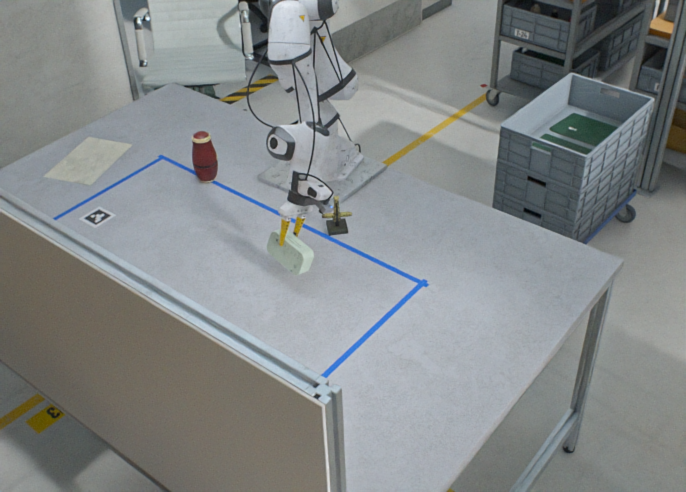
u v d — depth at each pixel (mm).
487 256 2335
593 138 3524
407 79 5050
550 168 3277
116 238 2456
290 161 2141
